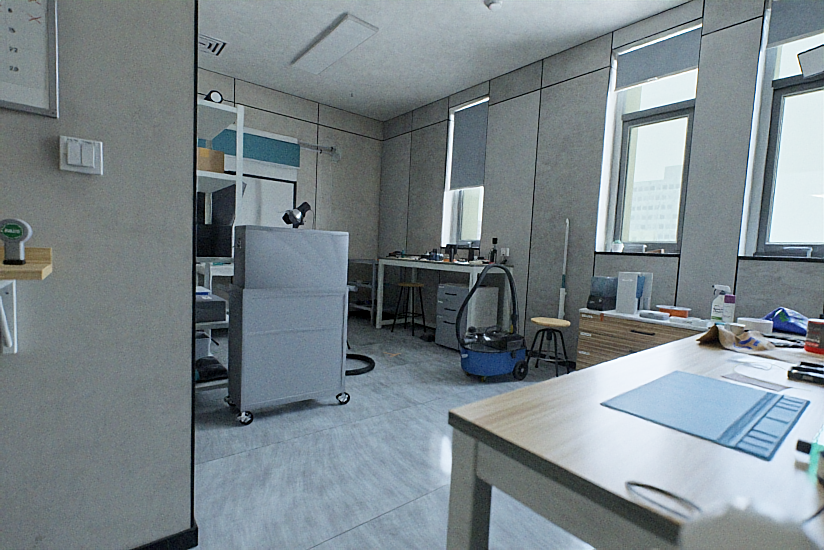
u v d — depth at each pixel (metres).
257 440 1.996
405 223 5.475
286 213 4.573
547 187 3.758
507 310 4.056
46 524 1.052
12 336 0.963
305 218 5.244
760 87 2.639
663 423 0.599
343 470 1.764
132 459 1.162
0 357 0.971
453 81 4.382
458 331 2.966
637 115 3.308
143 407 1.168
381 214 5.930
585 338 2.843
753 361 1.002
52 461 1.049
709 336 1.217
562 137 3.633
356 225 5.741
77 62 1.013
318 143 5.269
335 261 2.384
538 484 0.502
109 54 1.051
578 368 2.886
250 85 4.675
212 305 2.426
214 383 2.435
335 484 1.657
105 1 1.037
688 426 0.593
